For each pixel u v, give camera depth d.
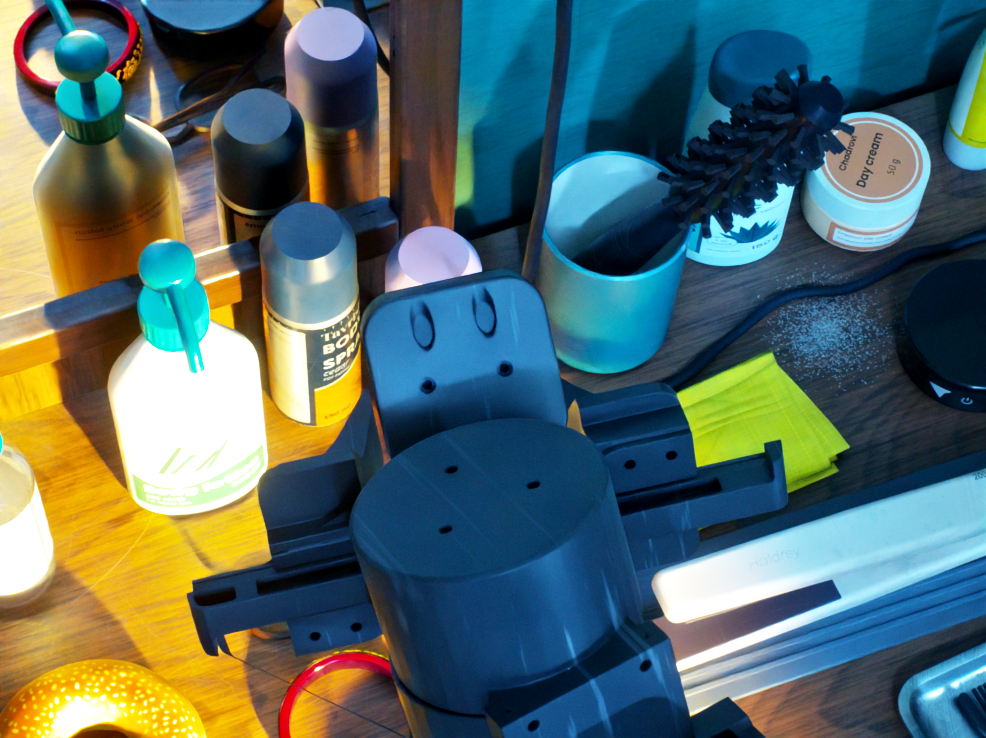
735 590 1.158
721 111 1.224
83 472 1.260
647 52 1.281
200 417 1.163
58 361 1.244
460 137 1.279
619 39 1.260
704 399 1.285
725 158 1.170
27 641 1.213
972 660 1.215
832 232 1.337
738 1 1.274
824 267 1.341
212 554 1.240
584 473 0.574
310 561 0.703
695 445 1.272
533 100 1.277
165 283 1.075
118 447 1.268
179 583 1.232
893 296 1.334
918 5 1.349
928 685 1.211
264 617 0.695
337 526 0.701
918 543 1.196
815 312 1.327
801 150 1.148
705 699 1.210
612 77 1.288
